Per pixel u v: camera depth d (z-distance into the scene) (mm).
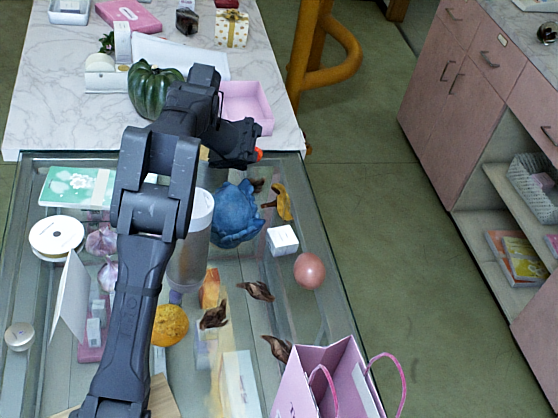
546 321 1931
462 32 2379
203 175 1098
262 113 1398
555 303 1887
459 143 2421
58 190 1090
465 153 2379
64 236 1002
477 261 2346
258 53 1601
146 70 1235
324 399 838
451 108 2475
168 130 695
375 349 2060
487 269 2306
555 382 1896
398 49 3728
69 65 1405
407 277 2333
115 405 673
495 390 2025
